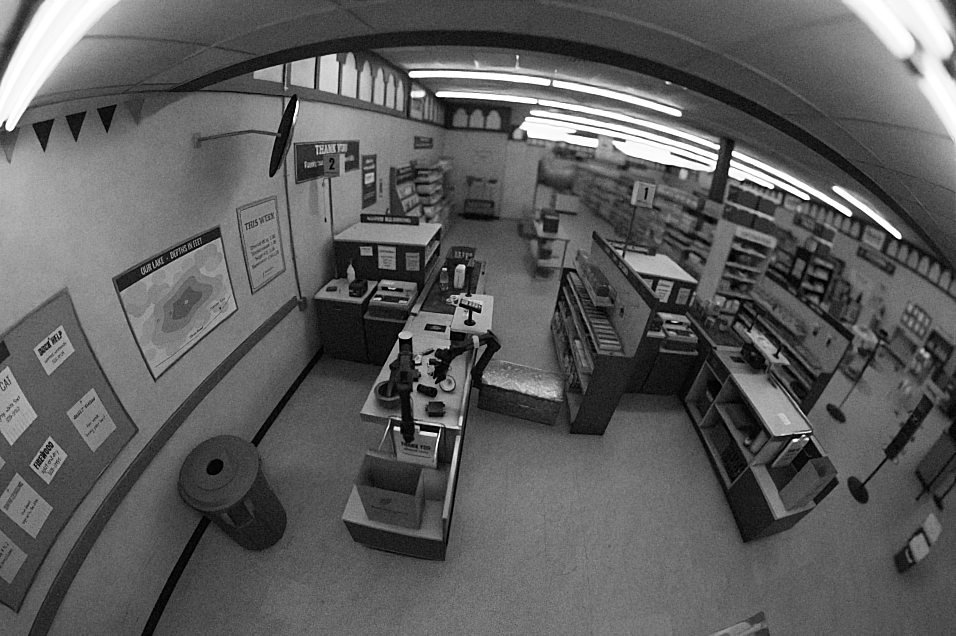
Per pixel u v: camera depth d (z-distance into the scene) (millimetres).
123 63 477
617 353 2645
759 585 1333
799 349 2832
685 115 4303
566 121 10321
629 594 1556
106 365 972
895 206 860
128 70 551
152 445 1240
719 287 5359
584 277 3586
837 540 1342
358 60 3078
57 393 636
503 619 1468
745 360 2642
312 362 3433
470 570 1770
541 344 4245
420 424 1843
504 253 7396
